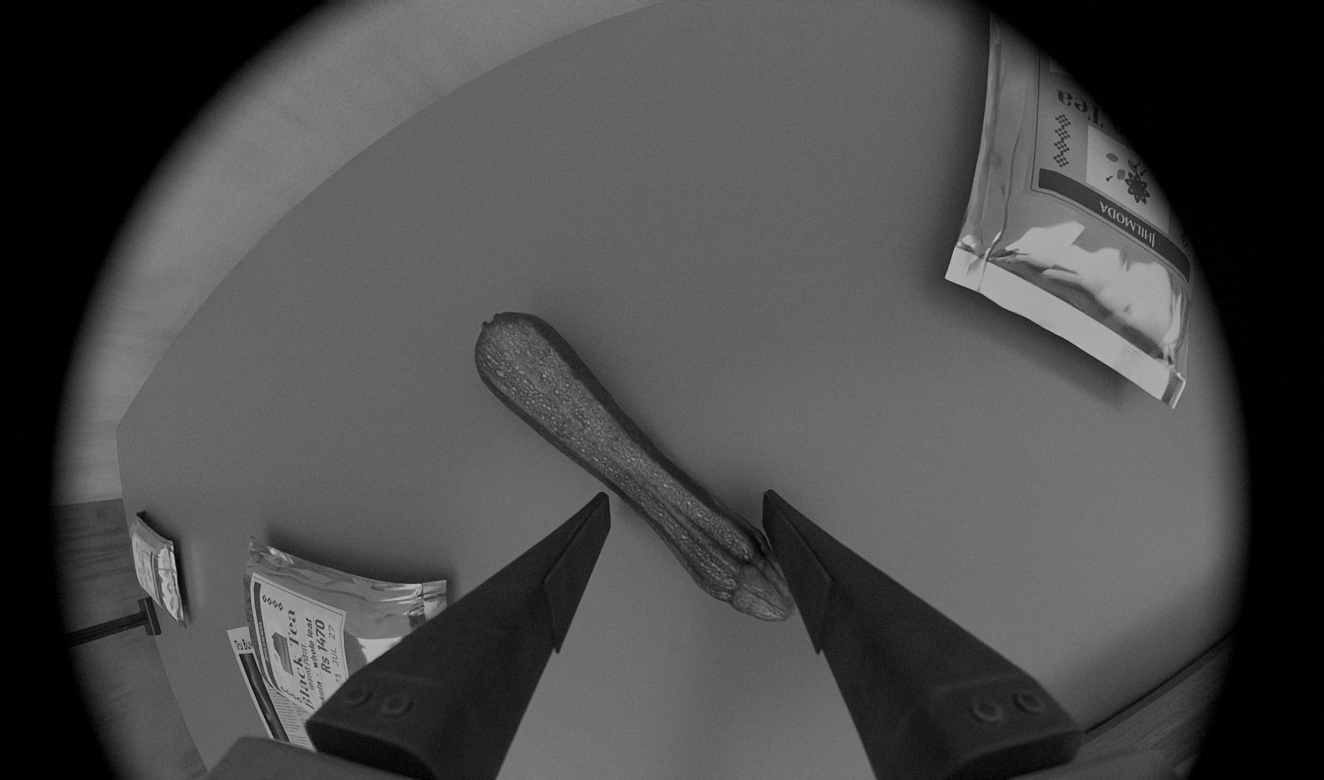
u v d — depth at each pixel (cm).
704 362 16.8
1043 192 9.4
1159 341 9.4
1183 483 11.8
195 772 84.3
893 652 5.8
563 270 17.6
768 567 13.8
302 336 22.0
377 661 5.8
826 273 15.1
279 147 22.7
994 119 10.4
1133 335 10.0
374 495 21.7
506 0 18.2
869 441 15.7
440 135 18.0
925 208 13.6
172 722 82.9
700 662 18.5
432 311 19.4
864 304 15.0
